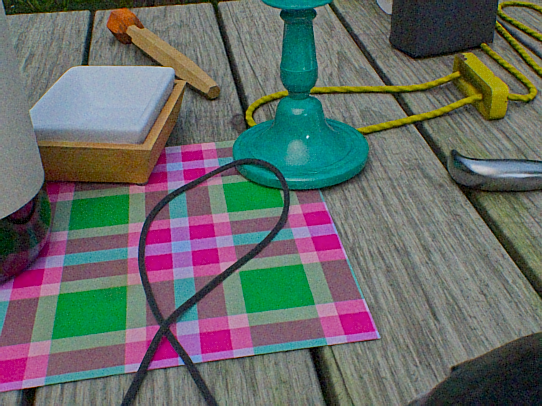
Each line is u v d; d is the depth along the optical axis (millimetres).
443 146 569
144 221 492
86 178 530
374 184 525
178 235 477
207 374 374
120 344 393
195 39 792
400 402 355
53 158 516
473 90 623
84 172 525
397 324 401
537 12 816
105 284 437
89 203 514
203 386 361
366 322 400
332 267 442
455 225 478
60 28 830
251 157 537
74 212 505
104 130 501
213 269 445
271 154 531
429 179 529
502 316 404
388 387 363
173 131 608
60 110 556
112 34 812
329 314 407
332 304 414
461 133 586
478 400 142
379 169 543
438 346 386
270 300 418
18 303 425
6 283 441
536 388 137
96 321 409
